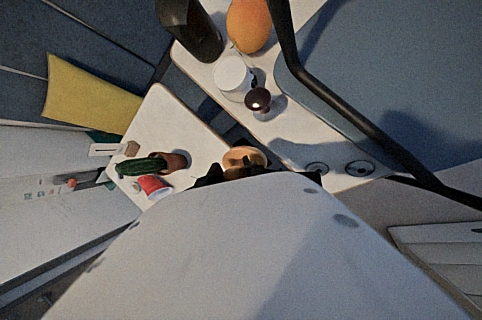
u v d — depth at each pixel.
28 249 0.583
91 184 0.840
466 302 0.484
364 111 0.207
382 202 0.853
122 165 0.255
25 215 0.642
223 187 0.072
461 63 0.162
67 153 0.635
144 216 0.063
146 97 0.373
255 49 0.219
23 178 0.502
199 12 0.195
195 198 0.066
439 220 0.777
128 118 0.641
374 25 0.178
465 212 0.727
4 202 0.559
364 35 0.183
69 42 0.423
